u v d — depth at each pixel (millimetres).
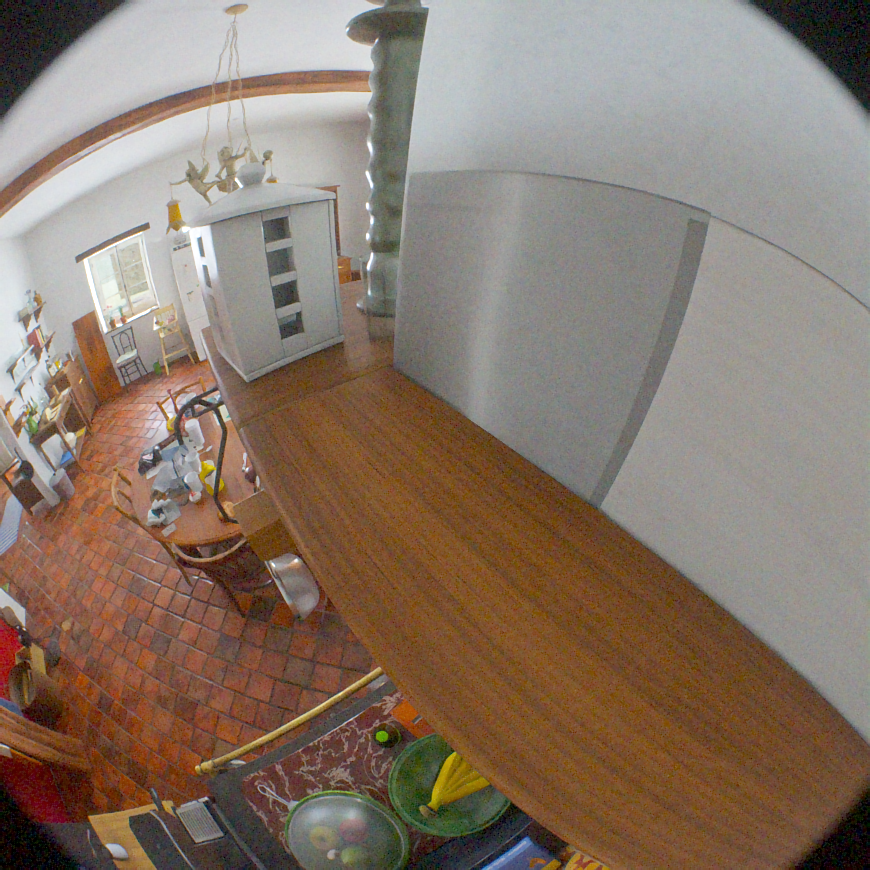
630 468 115
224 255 142
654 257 75
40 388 2132
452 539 120
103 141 786
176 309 3946
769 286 51
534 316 120
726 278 61
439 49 71
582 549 117
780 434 64
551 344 120
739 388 71
